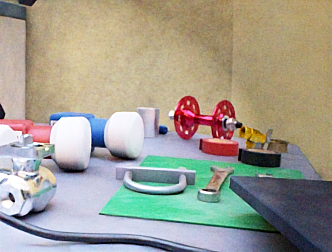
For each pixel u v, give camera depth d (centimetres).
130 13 96.7
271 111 92.4
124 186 53.8
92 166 64.5
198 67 95.1
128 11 96.7
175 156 72.6
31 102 109.1
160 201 48.4
